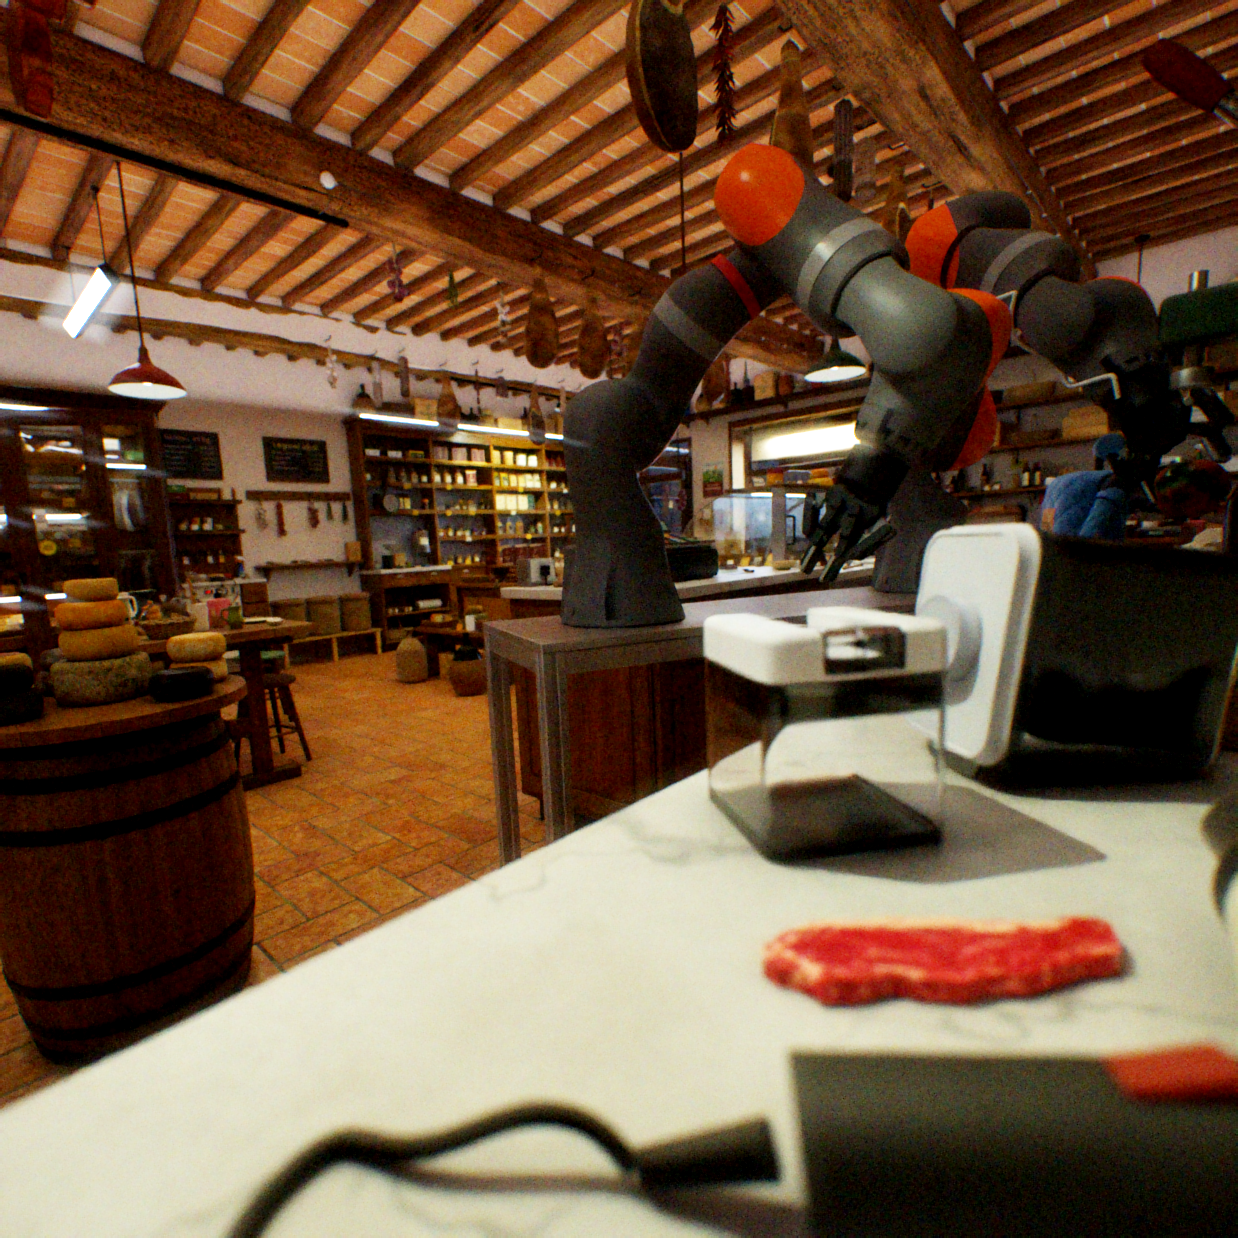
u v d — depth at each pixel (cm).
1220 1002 23.6
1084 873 32.6
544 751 108.7
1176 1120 13.9
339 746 381.0
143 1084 22.3
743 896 32.0
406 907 204.3
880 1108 15.2
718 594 232.8
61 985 138.5
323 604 686.4
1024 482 589.1
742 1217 17.0
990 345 75.6
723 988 25.6
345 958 28.7
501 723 139.2
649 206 421.7
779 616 123.3
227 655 607.0
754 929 29.3
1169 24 279.3
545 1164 18.7
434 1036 23.8
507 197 390.0
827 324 89.7
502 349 686.2
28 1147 20.0
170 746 147.1
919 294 74.7
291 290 523.8
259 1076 22.4
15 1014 164.0
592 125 336.8
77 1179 18.9
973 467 635.1
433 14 262.1
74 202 376.8
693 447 849.7
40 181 359.7
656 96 190.4
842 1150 14.8
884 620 36.5
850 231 86.1
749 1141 16.5
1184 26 289.8
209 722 158.1
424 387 799.5
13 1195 18.5
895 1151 14.6
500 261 403.9
